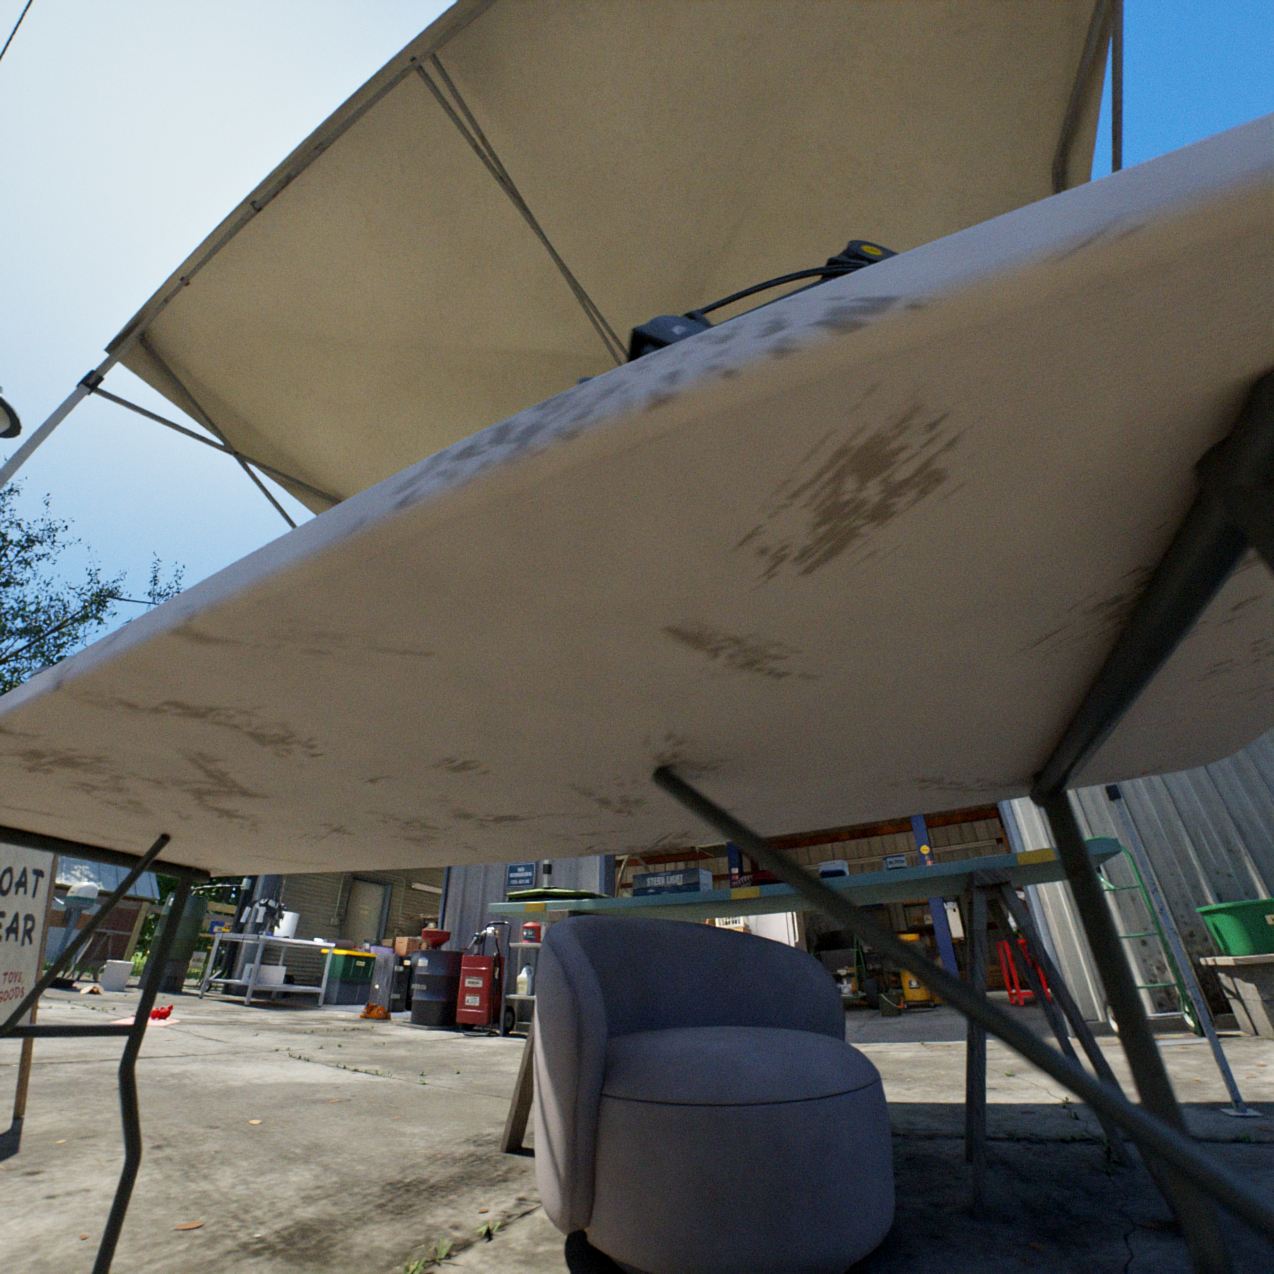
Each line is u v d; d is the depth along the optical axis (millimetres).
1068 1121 1616
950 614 264
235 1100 1901
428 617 268
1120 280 130
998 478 190
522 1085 1640
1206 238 120
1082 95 1159
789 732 386
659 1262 797
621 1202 863
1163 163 128
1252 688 338
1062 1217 1002
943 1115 1824
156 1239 893
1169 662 306
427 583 245
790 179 1615
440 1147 1568
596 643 288
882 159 1449
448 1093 2317
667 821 587
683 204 1663
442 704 349
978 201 1463
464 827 621
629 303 2130
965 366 154
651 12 1147
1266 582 238
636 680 321
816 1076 944
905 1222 1046
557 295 1987
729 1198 809
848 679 321
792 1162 836
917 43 1210
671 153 1484
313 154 1121
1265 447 150
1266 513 156
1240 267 124
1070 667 310
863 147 1446
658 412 176
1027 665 308
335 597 253
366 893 9771
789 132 1501
